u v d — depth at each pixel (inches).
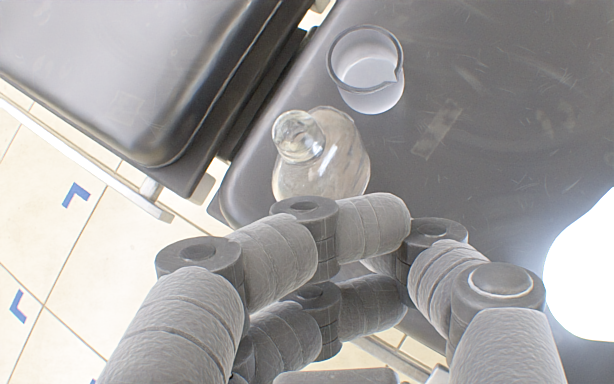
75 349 52.25
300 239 6.19
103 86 17.27
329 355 7.09
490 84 14.44
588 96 13.67
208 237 5.93
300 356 6.50
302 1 18.40
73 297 53.47
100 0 18.28
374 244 6.76
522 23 14.54
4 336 54.69
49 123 58.87
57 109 18.09
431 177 14.27
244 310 5.67
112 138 16.91
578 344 12.47
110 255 53.40
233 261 5.38
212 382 4.08
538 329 4.82
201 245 5.70
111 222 54.13
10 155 59.46
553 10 14.36
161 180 18.17
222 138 18.09
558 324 12.69
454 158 14.24
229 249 5.63
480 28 14.79
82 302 53.10
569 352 12.48
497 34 14.64
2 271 56.41
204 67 16.69
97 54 17.68
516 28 14.55
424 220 7.47
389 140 14.77
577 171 13.37
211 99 17.51
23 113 21.25
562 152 13.56
